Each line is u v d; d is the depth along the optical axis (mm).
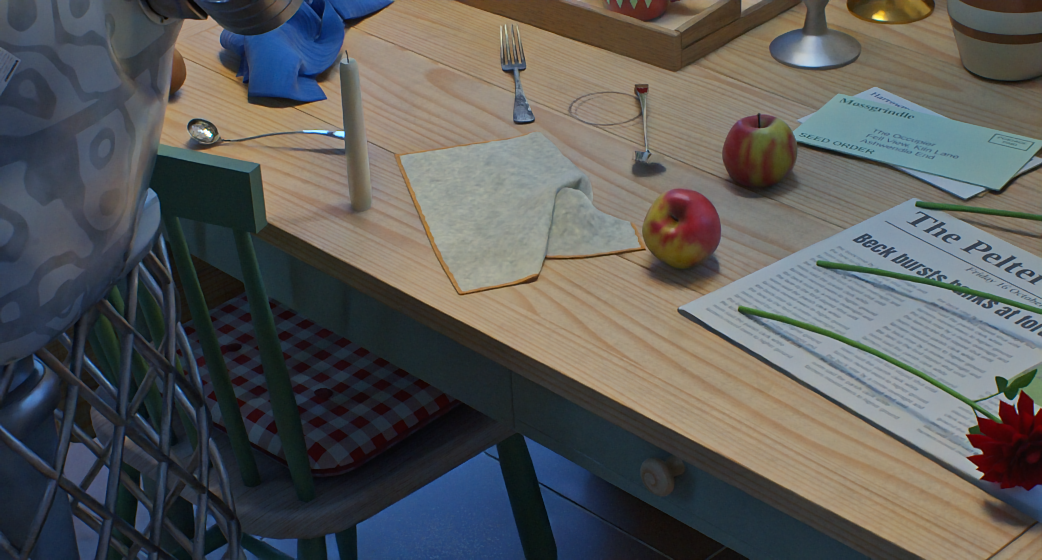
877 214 2057
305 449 2187
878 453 1734
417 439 2310
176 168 1981
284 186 2156
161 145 1998
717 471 1754
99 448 2014
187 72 2389
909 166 2118
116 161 1618
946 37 2377
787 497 1705
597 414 1839
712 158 2166
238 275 2282
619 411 1816
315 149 2221
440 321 1953
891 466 1719
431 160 2185
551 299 1954
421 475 2280
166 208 2010
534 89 2315
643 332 1901
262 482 2257
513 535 2909
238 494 2242
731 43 2389
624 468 1928
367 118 2274
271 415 2289
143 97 1642
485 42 2420
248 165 1957
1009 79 2272
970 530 1646
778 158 2080
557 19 2419
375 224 2084
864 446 1743
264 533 2225
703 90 2295
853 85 2289
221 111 2304
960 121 2209
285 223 2093
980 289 1926
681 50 2330
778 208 2075
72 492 1685
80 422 2633
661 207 1956
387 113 2282
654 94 2292
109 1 1597
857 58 2343
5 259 1539
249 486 2251
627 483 1936
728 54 2366
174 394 1918
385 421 2282
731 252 2009
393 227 2077
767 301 1924
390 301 1999
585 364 1862
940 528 1649
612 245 2026
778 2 2437
